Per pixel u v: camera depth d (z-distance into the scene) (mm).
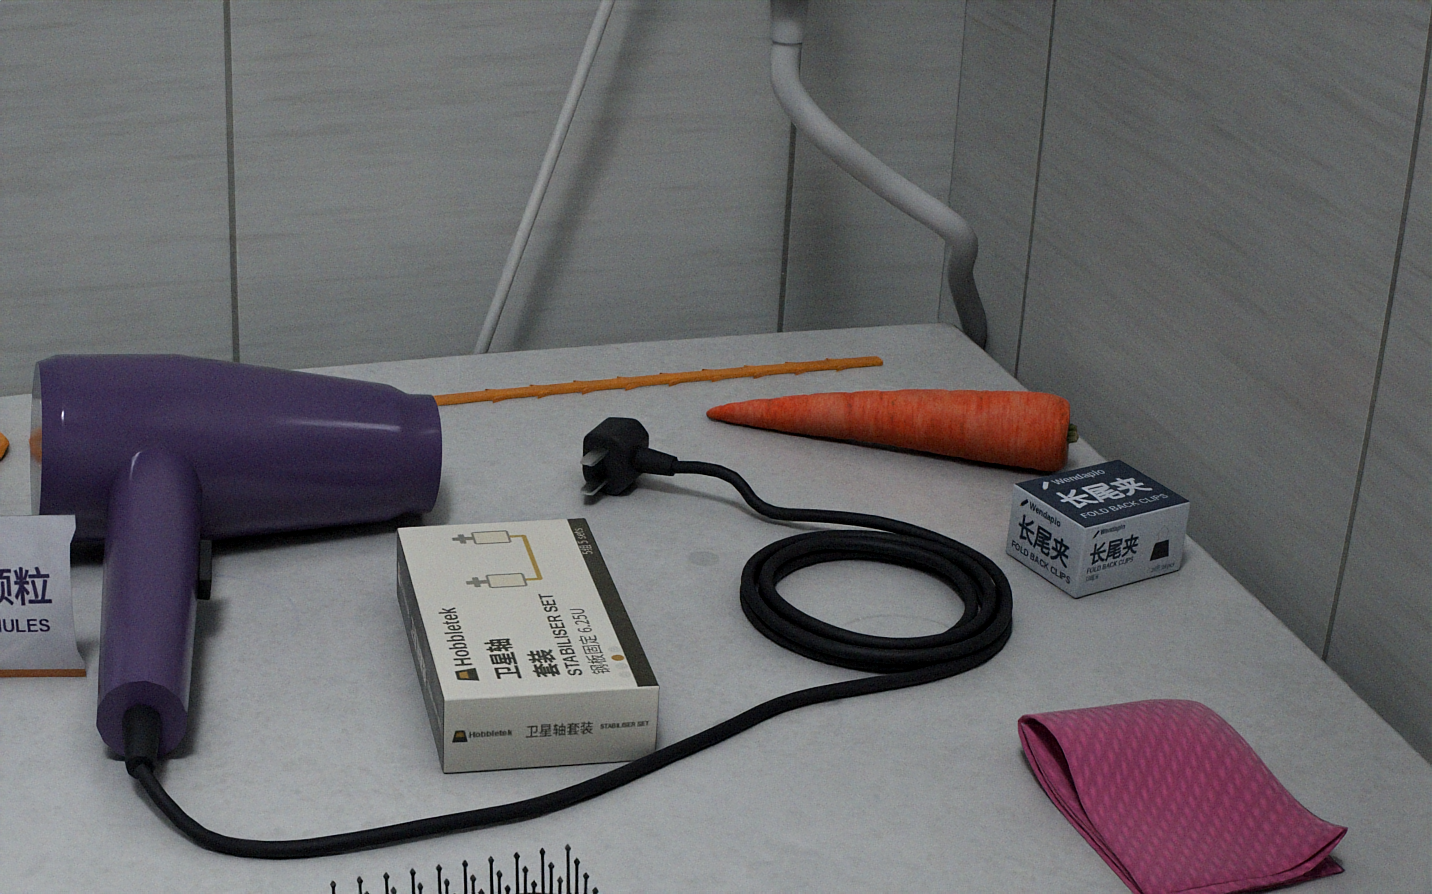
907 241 1201
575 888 665
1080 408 1077
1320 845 711
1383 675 848
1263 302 904
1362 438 845
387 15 1087
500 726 768
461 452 1002
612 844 738
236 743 793
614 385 1063
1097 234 1039
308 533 933
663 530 935
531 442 1011
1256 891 710
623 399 1053
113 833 745
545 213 1153
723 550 919
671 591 888
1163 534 890
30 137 1081
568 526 871
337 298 1153
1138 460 1026
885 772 774
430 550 854
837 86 1150
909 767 777
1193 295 959
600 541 926
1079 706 811
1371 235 820
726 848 735
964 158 1170
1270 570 923
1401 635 833
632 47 1119
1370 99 807
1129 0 978
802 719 804
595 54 1082
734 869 725
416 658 827
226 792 766
